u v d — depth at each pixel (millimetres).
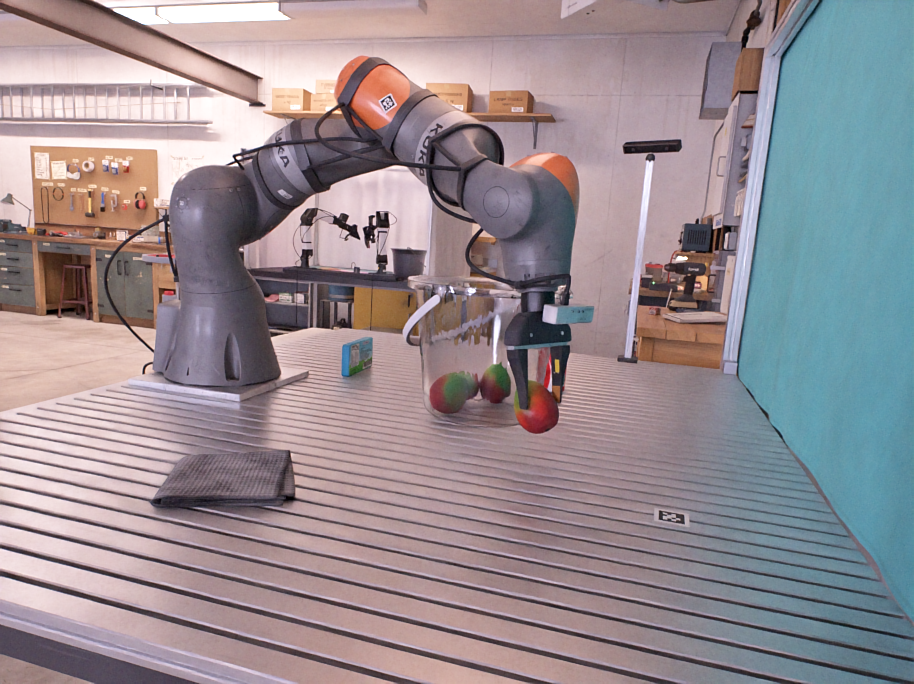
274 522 741
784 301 1365
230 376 1305
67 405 1148
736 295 1833
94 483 817
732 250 3581
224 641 525
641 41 5574
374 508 796
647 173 1840
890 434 736
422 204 5623
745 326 1809
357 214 5827
